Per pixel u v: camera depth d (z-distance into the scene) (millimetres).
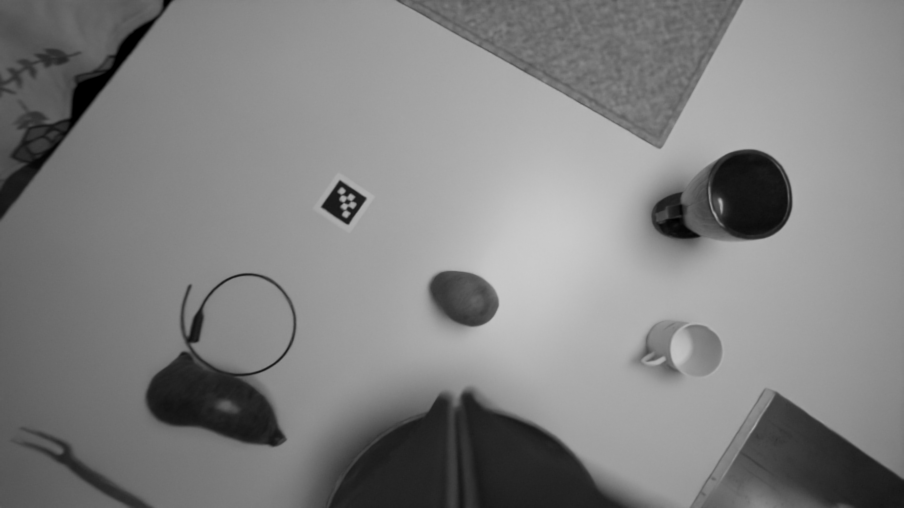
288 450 554
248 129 584
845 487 536
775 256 574
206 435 555
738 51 595
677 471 554
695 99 590
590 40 591
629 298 570
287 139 583
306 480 551
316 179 580
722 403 560
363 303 568
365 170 581
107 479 551
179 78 589
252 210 576
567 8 594
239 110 586
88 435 554
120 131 583
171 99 587
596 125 586
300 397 559
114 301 567
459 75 591
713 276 572
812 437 540
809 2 600
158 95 587
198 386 489
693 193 466
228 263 571
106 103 586
